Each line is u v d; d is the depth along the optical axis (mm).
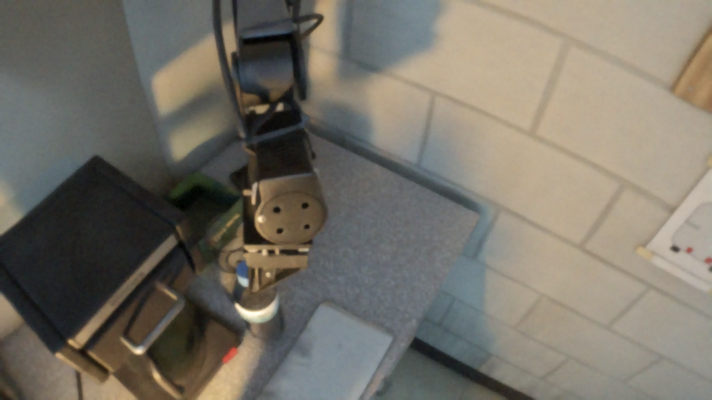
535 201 783
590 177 674
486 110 723
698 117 483
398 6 686
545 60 596
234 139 950
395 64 773
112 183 395
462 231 803
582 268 809
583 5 501
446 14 646
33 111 470
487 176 817
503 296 1022
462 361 1369
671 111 507
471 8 613
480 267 1004
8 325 552
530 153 724
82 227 351
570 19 528
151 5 575
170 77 693
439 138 828
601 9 488
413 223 810
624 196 649
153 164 753
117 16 528
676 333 737
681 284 663
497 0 579
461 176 858
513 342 1125
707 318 667
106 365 321
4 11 386
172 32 645
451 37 670
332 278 714
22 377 514
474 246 968
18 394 496
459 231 803
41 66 453
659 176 581
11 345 546
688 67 442
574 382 1077
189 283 412
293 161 319
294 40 351
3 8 384
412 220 815
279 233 335
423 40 705
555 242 814
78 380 519
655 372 847
